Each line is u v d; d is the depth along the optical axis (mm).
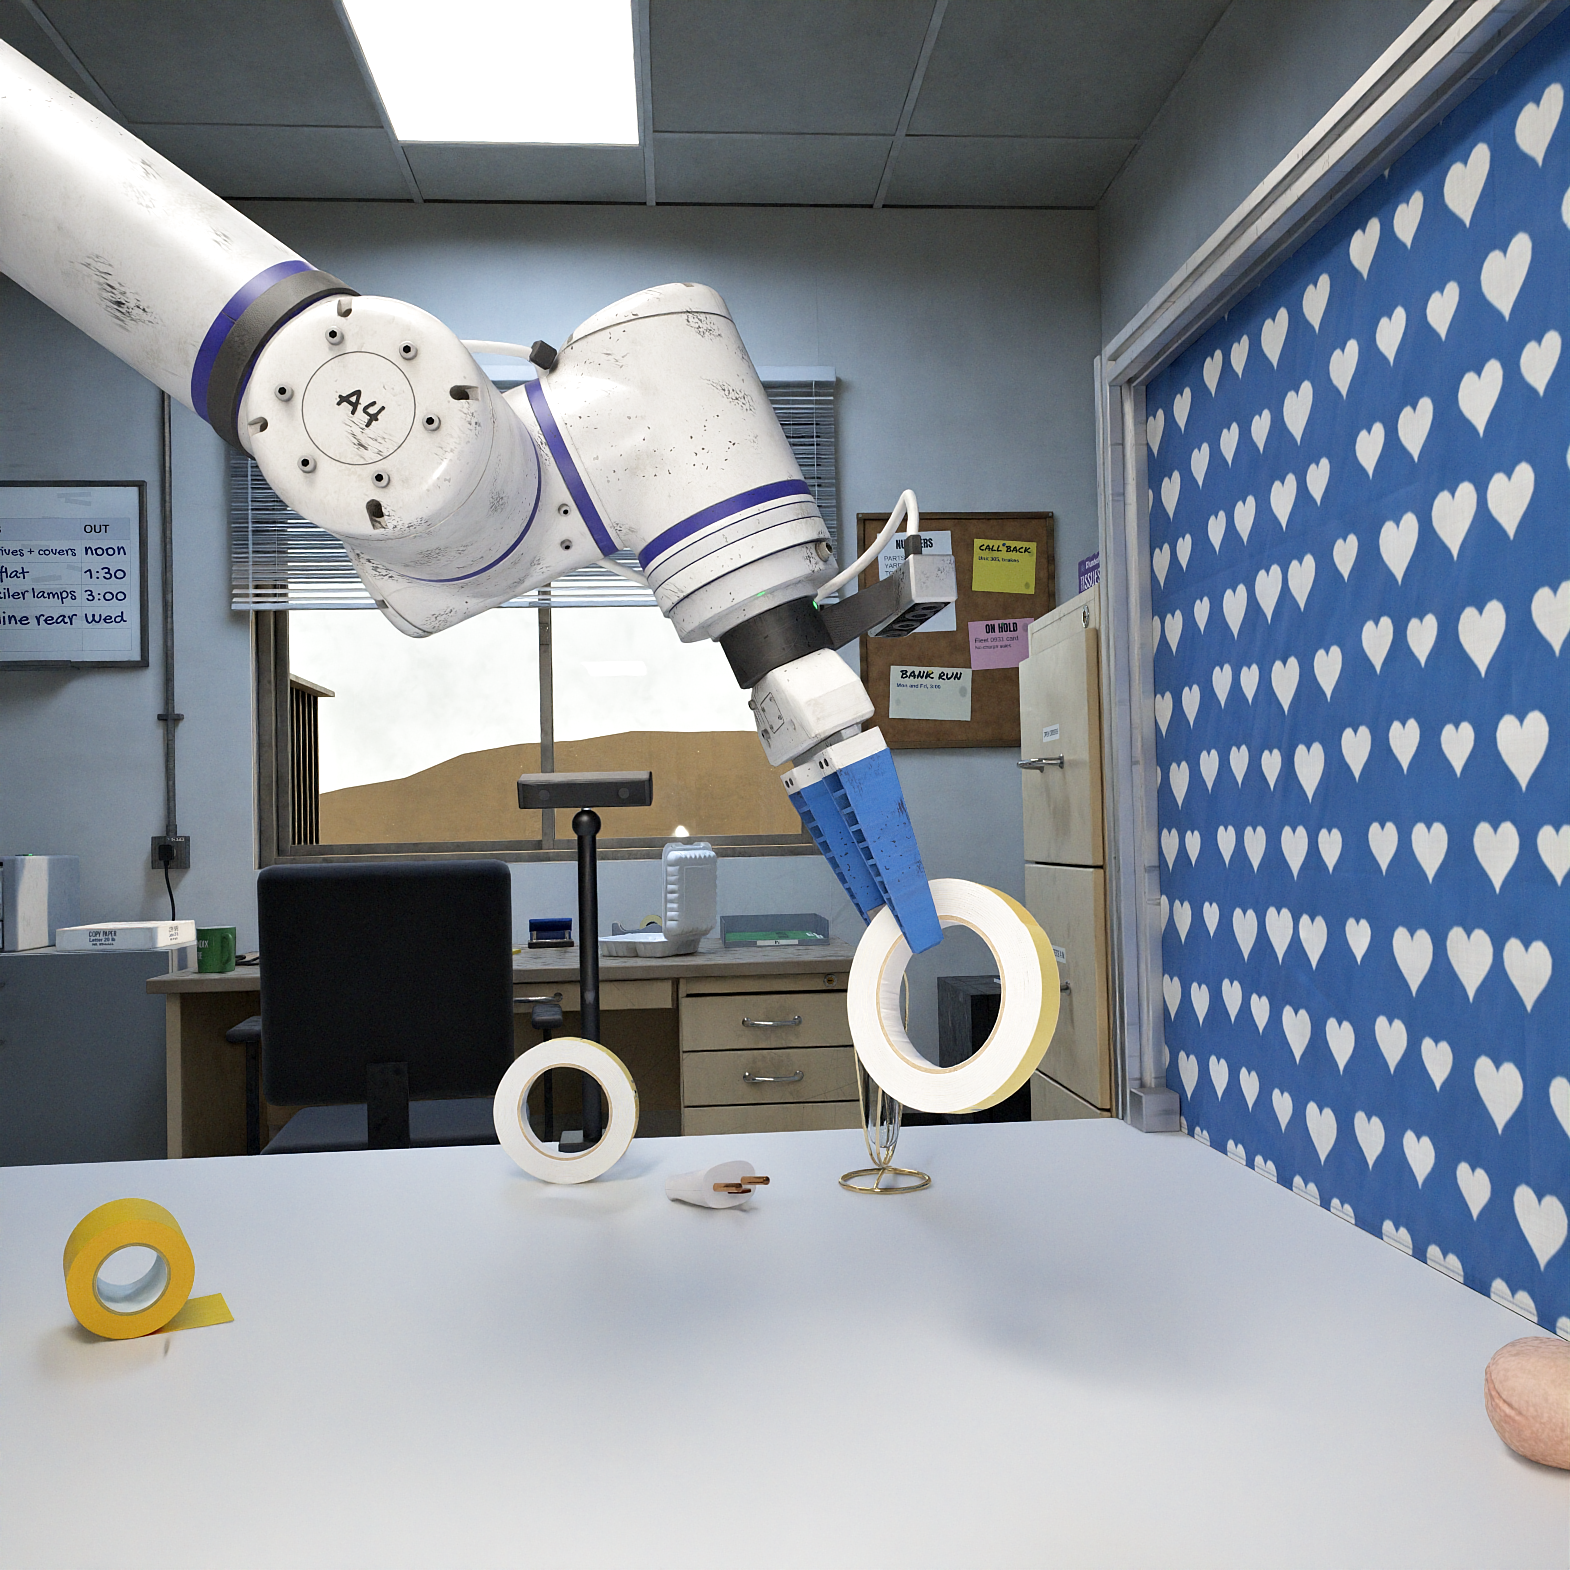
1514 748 859
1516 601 854
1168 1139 1368
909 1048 786
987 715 3987
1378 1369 783
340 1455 703
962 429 4017
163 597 3840
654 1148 1379
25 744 3802
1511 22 824
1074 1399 750
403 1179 1276
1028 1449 691
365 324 608
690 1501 645
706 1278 970
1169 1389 761
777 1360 815
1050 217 4053
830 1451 694
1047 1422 722
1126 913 1443
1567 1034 815
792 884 3945
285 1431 733
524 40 3083
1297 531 1133
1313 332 1101
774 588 761
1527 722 846
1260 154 2956
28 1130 3336
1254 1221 1079
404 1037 2647
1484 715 888
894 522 825
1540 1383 653
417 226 3918
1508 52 843
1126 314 3834
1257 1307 887
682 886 3309
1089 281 4057
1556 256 812
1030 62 3289
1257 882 1220
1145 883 1447
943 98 3440
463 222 3928
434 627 796
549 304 3940
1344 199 1035
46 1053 3344
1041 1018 727
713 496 751
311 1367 822
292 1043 2616
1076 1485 652
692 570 758
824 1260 1004
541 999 3124
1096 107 3501
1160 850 1446
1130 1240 1036
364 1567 594
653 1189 1218
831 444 3988
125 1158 3351
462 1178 1275
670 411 752
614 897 3907
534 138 3512
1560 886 818
